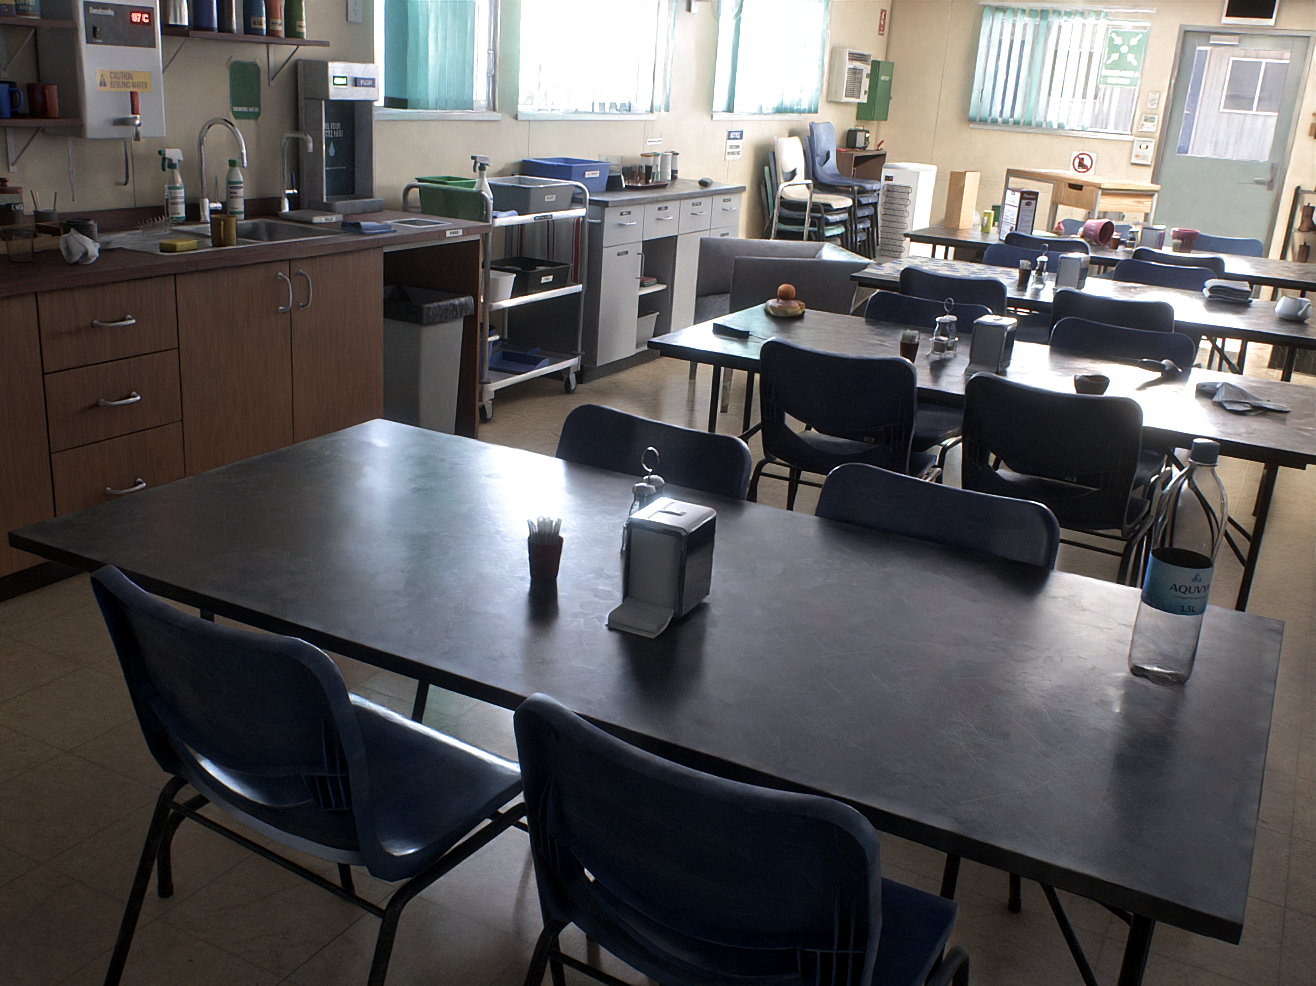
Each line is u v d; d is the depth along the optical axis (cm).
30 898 232.2
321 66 474.1
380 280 453.0
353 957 223.1
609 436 265.4
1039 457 325.7
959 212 741.6
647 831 140.8
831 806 125.5
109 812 259.4
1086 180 865.5
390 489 233.2
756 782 148.1
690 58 760.3
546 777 151.8
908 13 1050.6
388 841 179.5
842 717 161.4
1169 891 130.5
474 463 251.6
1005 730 161.1
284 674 156.0
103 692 306.2
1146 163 992.4
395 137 539.5
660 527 182.2
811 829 129.0
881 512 237.2
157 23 399.7
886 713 163.3
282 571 193.6
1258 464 577.2
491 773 195.9
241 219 461.7
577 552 209.6
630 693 163.7
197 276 378.5
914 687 170.9
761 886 135.9
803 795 126.8
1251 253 716.4
